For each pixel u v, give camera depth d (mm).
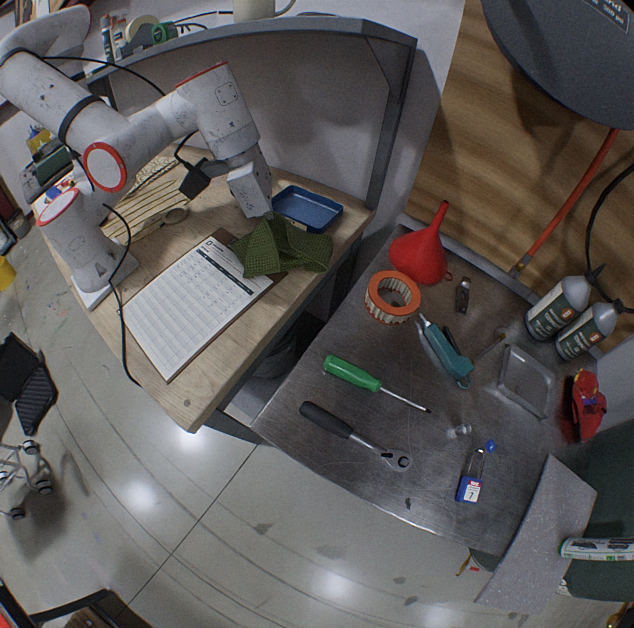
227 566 824
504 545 268
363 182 653
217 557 843
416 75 356
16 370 988
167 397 394
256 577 808
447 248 651
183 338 447
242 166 346
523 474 338
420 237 513
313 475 1100
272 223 492
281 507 1012
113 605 510
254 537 922
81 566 598
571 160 266
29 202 768
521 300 547
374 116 486
